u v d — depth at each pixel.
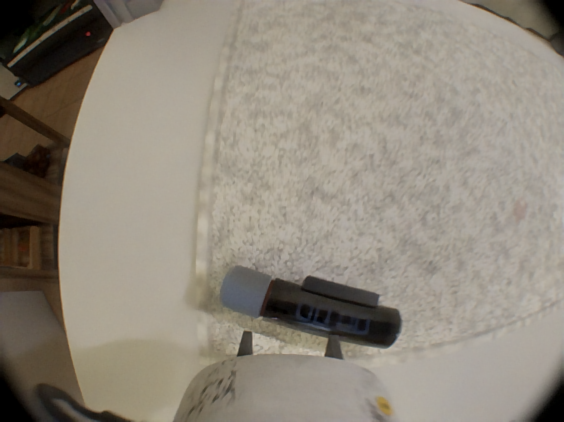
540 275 0.143
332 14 0.207
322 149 0.175
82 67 1.301
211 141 0.179
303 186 0.170
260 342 0.150
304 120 0.180
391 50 0.194
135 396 0.143
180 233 0.171
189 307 0.160
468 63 0.192
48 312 0.896
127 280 0.165
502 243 0.154
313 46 0.196
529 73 0.193
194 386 0.059
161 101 0.195
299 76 0.189
